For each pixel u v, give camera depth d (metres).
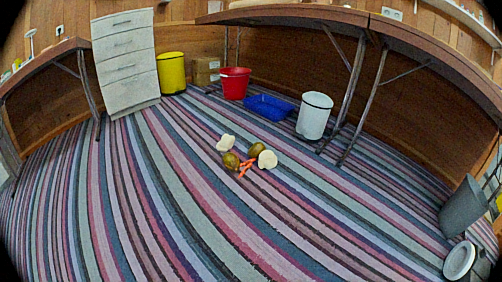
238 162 0.694
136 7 0.869
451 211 0.339
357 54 0.637
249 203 0.588
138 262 0.335
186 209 0.536
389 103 0.926
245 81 1.285
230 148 0.832
